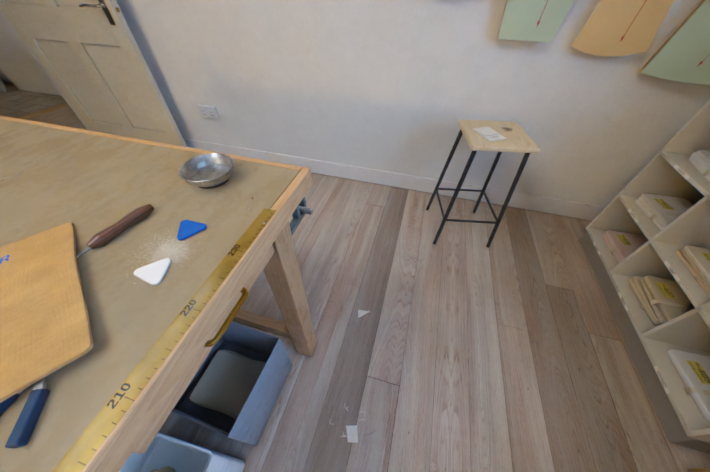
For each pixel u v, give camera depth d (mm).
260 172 531
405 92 1545
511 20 1155
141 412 258
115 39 1642
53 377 266
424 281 1419
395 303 1325
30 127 663
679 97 1233
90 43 1711
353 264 1496
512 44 1264
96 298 328
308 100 1742
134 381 263
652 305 1134
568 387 1067
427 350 1164
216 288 340
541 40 1174
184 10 1561
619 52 1148
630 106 1306
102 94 2007
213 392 984
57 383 262
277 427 965
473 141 1171
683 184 1258
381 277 1436
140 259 372
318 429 963
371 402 1024
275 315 1273
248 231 413
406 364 1122
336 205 1861
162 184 498
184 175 485
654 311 1124
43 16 1667
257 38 1559
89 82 1959
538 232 1692
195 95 1955
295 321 880
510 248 1593
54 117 2856
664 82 1212
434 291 1376
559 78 1305
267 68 1668
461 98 1486
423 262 1510
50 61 1917
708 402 901
